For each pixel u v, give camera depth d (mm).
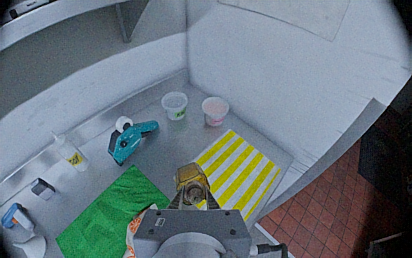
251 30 471
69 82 452
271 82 520
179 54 757
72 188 469
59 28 342
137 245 123
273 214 1259
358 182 1412
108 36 472
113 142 477
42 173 489
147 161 560
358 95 319
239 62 578
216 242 120
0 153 339
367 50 256
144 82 700
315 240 1088
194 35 677
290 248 1069
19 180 412
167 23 610
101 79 540
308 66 395
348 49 290
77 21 371
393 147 1740
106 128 644
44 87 391
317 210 1257
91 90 531
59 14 175
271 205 897
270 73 505
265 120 627
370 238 1009
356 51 277
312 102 438
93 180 498
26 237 332
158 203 465
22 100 349
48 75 385
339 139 415
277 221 1219
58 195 445
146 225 142
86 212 424
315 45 351
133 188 491
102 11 409
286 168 556
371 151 1685
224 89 720
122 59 561
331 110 400
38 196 429
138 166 545
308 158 545
